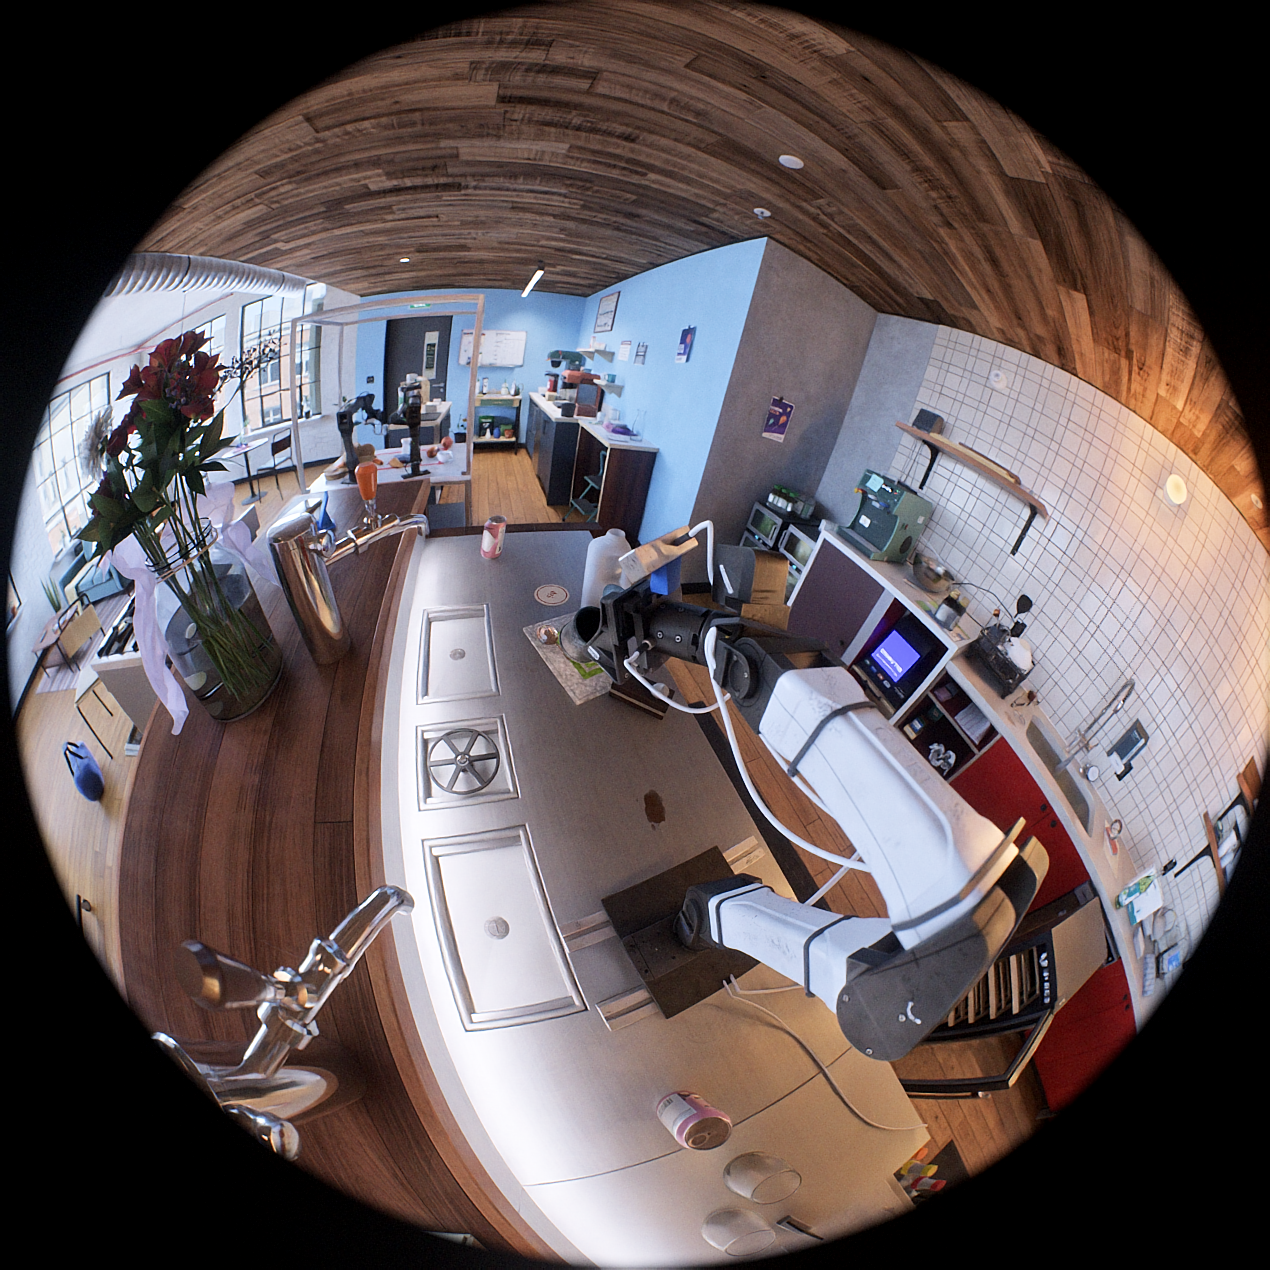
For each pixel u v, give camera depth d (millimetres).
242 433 2701
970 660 1313
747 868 513
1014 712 1059
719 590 320
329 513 744
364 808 299
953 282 731
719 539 2554
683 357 2106
